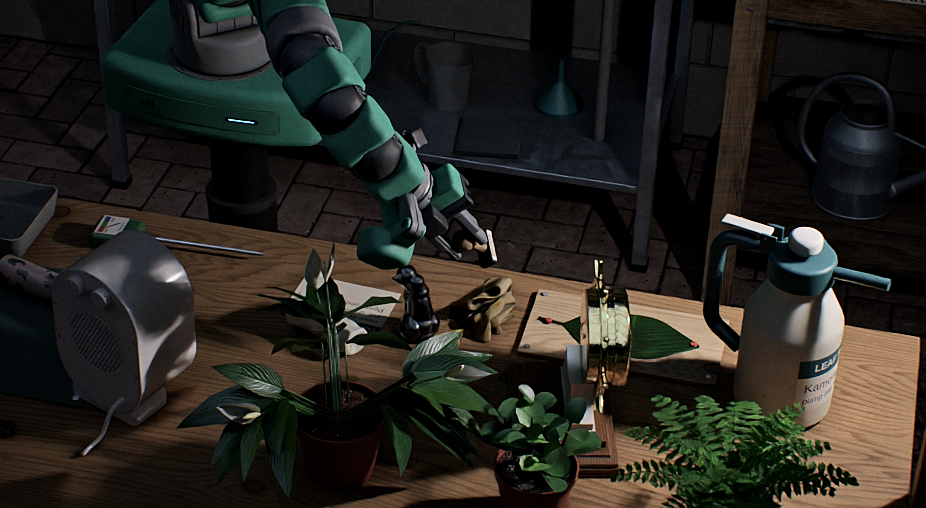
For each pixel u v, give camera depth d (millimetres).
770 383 2444
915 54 4534
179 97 2941
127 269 2375
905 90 4596
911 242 4136
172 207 4509
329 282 2440
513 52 4709
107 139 4748
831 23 3753
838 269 2377
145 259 2395
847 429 2497
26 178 4596
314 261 2414
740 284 4302
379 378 2563
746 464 2261
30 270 2671
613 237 4443
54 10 5075
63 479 2386
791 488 2401
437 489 2385
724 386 2565
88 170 4630
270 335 2635
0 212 2859
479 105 4497
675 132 4734
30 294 2695
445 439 2281
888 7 3703
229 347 2611
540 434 2215
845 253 4097
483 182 4624
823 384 2453
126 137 4511
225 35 2921
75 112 4851
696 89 4735
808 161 4396
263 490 2377
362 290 2723
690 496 2276
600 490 2390
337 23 3092
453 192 2365
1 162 4652
